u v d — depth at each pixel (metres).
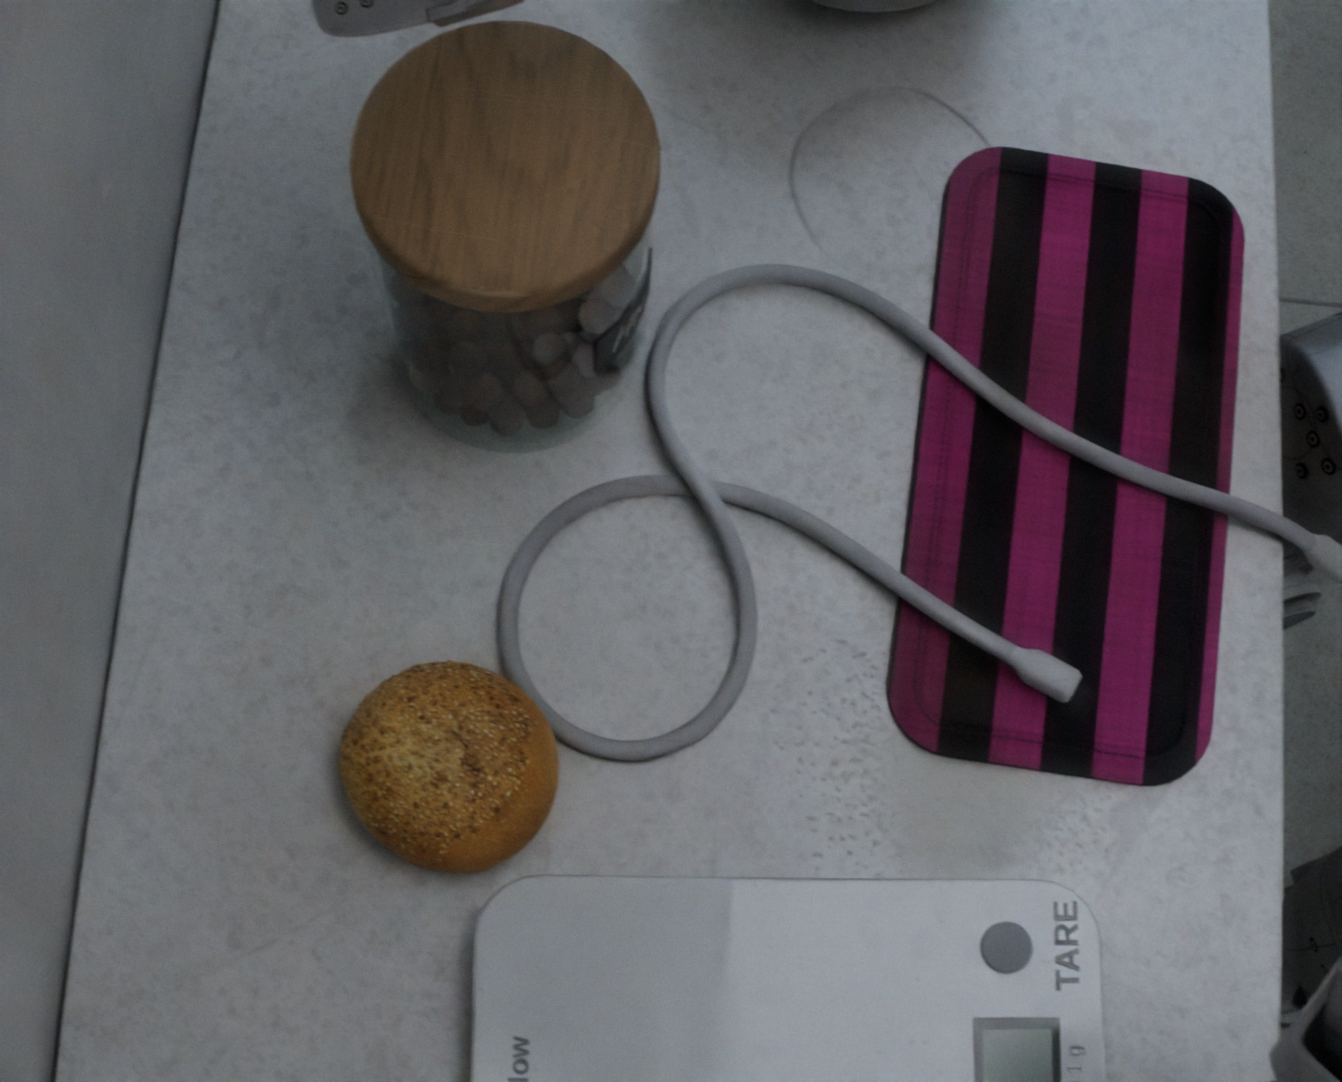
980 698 0.772
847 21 0.857
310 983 0.739
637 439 0.802
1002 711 0.771
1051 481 0.797
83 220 0.689
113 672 0.769
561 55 0.680
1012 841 0.761
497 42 0.681
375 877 0.751
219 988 0.738
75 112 0.666
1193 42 0.860
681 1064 0.716
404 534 0.788
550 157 0.669
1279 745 0.774
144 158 0.764
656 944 0.728
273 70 0.843
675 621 0.782
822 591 0.787
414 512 0.791
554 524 0.784
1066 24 0.860
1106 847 0.762
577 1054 0.716
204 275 0.816
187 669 0.771
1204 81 0.855
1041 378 0.809
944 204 0.829
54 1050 0.736
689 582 0.786
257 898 0.747
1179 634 0.781
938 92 0.849
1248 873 0.760
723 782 0.765
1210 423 0.806
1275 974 0.750
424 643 0.776
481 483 0.795
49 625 0.692
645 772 0.765
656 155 0.671
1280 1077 0.512
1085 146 0.844
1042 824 0.763
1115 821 0.764
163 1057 0.730
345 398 0.803
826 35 0.855
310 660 0.773
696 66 0.849
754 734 0.770
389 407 0.802
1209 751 0.773
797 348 0.814
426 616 0.779
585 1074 0.715
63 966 0.742
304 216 0.825
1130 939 0.752
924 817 0.763
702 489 0.781
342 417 0.801
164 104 0.786
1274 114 1.823
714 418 0.805
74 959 0.739
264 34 0.848
